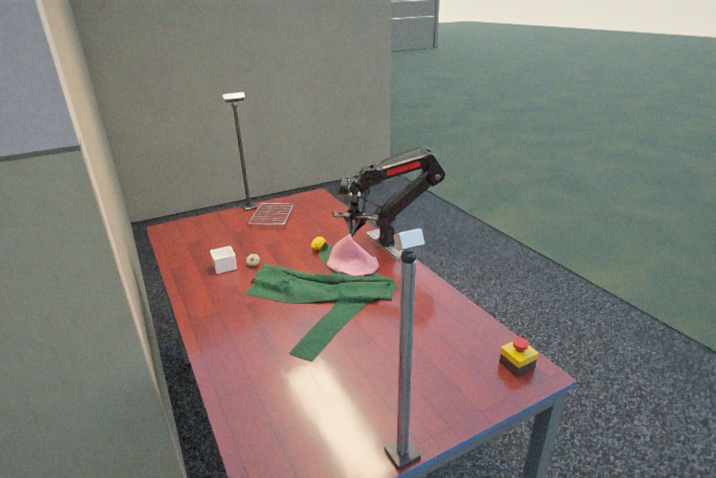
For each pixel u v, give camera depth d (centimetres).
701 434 199.1
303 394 120.7
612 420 206.9
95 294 116.5
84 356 121.8
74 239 109.1
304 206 225.6
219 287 165.6
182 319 149.9
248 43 382.1
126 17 336.9
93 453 134.8
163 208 404.7
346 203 424.1
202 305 156.3
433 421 112.1
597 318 269.9
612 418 207.8
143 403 135.8
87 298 116.0
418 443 106.8
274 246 191.1
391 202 179.1
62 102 97.2
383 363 129.9
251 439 109.0
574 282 302.9
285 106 417.8
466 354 132.2
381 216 178.7
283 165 440.0
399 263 176.7
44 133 97.9
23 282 107.7
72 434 129.3
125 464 141.6
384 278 164.8
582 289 295.8
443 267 323.4
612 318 269.5
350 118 452.2
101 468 138.2
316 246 183.5
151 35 348.6
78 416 127.9
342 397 119.5
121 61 346.5
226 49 376.3
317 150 449.9
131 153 375.2
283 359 132.4
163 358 250.0
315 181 462.6
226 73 383.7
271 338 140.5
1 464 123.2
